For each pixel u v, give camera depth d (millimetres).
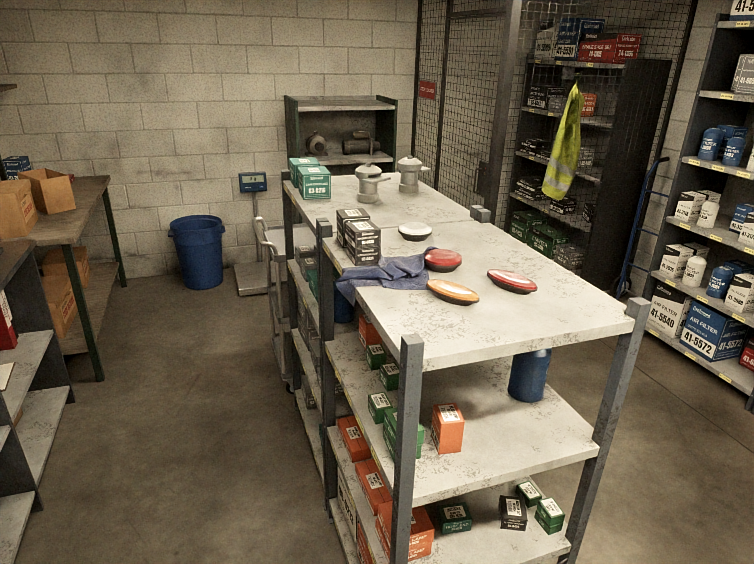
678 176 3073
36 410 2497
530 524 1528
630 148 3685
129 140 3765
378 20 3997
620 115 3443
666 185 3675
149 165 3886
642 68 3436
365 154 4125
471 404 1450
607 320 1137
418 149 4559
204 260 3925
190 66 3697
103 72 3534
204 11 3583
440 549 1444
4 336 2330
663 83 3545
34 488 2046
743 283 2790
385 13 3988
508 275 1272
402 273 1302
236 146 4036
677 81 3463
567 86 4519
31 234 2557
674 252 3194
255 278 4071
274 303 2792
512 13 2885
